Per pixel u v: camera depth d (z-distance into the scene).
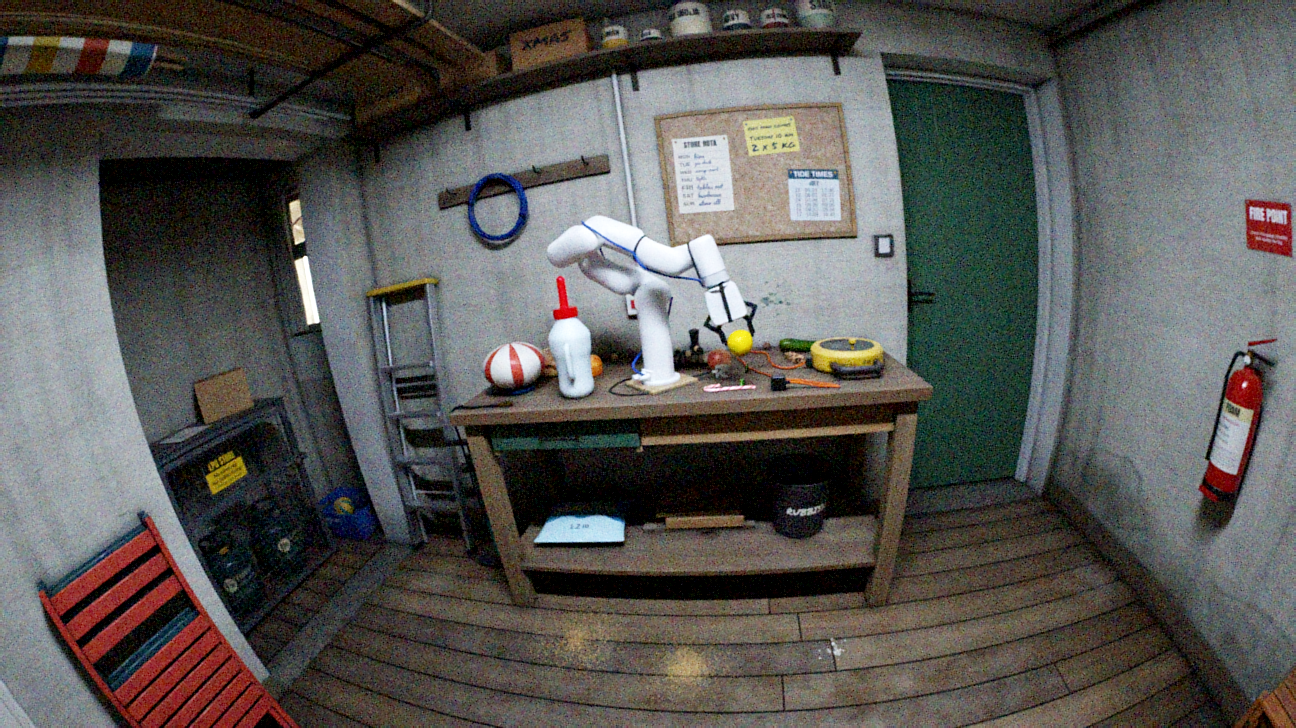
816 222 1.590
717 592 1.693
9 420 0.437
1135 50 0.591
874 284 1.624
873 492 1.900
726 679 1.281
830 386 1.233
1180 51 0.387
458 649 1.519
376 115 1.593
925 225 1.685
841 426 1.269
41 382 0.546
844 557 1.435
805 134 1.485
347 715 1.176
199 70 0.888
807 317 1.725
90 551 0.649
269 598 1.777
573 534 1.732
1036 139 1.357
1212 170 0.469
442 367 1.999
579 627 1.604
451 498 2.374
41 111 0.371
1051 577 1.234
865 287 1.637
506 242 1.862
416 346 2.112
